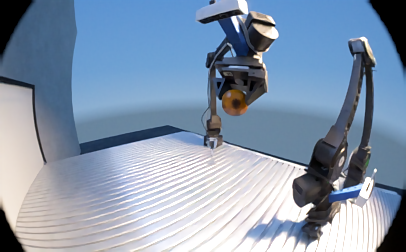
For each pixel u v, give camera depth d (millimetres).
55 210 204
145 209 352
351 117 171
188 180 511
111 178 486
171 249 229
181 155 744
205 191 443
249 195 404
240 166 611
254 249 206
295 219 269
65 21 740
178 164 642
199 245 244
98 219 260
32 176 262
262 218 309
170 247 229
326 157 186
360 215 123
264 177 514
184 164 642
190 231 278
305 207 289
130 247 204
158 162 660
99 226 237
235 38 203
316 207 185
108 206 326
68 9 614
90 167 549
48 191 267
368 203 130
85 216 251
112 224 260
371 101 156
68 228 174
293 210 295
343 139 159
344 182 299
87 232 198
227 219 314
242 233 260
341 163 160
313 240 166
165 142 963
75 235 166
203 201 393
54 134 1035
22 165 186
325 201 186
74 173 463
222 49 419
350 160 266
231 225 291
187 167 614
